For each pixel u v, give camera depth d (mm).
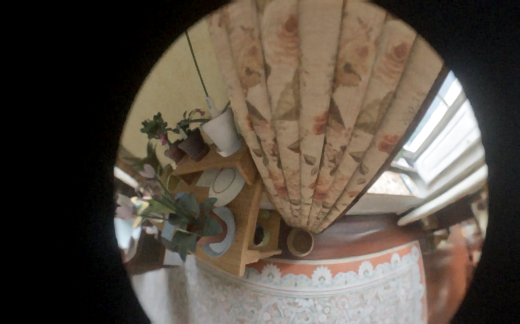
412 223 919
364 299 587
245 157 235
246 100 109
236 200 278
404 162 666
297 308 597
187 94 119
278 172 255
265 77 84
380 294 579
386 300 530
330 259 821
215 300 530
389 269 692
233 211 260
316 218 570
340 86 82
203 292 537
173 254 642
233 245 213
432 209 464
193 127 222
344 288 671
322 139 160
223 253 181
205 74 102
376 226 953
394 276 640
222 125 157
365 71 57
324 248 874
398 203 764
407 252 739
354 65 55
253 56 55
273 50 51
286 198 389
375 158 154
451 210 475
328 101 104
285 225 987
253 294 637
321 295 655
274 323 510
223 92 164
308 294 664
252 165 296
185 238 113
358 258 800
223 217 244
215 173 341
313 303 620
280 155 208
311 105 109
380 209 918
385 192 599
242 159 221
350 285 679
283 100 106
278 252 722
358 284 673
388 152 131
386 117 95
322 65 64
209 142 304
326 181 254
